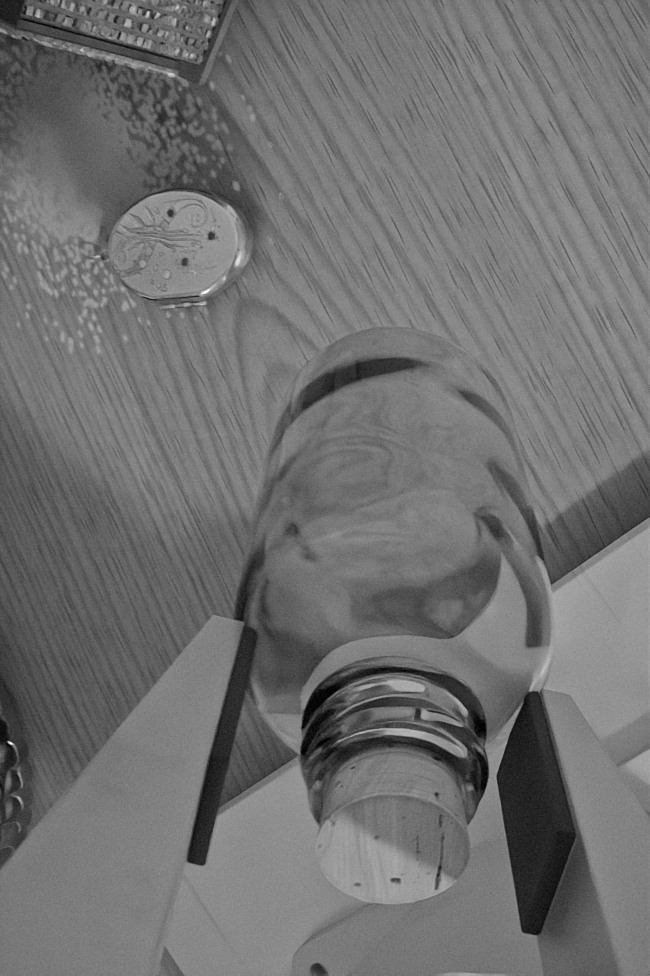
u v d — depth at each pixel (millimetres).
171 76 285
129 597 332
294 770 304
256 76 294
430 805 118
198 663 134
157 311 316
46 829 98
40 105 322
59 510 338
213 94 300
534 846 125
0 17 234
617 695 265
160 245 303
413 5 274
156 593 328
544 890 120
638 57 254
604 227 263
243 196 300
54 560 342
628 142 258
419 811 118
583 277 266
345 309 292
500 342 277
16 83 326
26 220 329
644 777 259
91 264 323
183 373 315
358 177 286
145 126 308
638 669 262
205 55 293
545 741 136
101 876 94
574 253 267
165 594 327
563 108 263
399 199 283
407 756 124
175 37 276
